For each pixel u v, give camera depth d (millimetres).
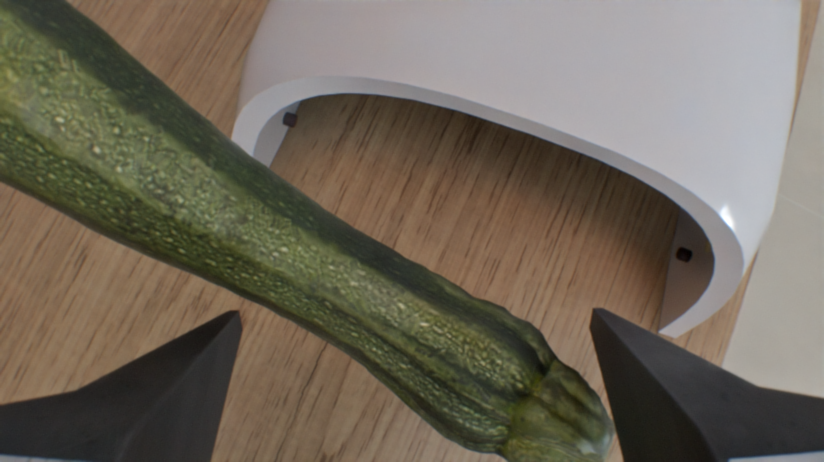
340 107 262
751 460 71
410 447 237
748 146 169
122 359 236
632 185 264
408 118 263
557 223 258
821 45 1162
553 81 160
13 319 236
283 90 182
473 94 161
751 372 1018
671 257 254
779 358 1026
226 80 262
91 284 241
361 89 173
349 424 237
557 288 253
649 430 98
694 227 239
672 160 162
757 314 1039
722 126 165
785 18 184
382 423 238
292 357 241
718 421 81
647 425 99
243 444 233
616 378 115
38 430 80
